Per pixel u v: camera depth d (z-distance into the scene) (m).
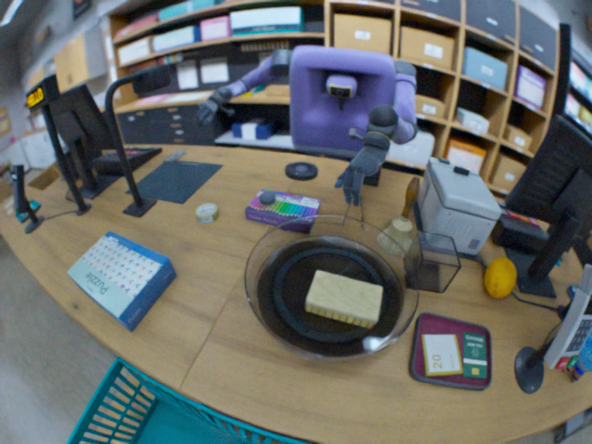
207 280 0.431
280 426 0.244
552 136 0.194
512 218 0.464
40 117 3.503
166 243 0.508
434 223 0.439
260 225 0.544
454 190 0.400
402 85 0.747
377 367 0.297
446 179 0.433
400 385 0.270
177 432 0.419
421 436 0.204
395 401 0.253
